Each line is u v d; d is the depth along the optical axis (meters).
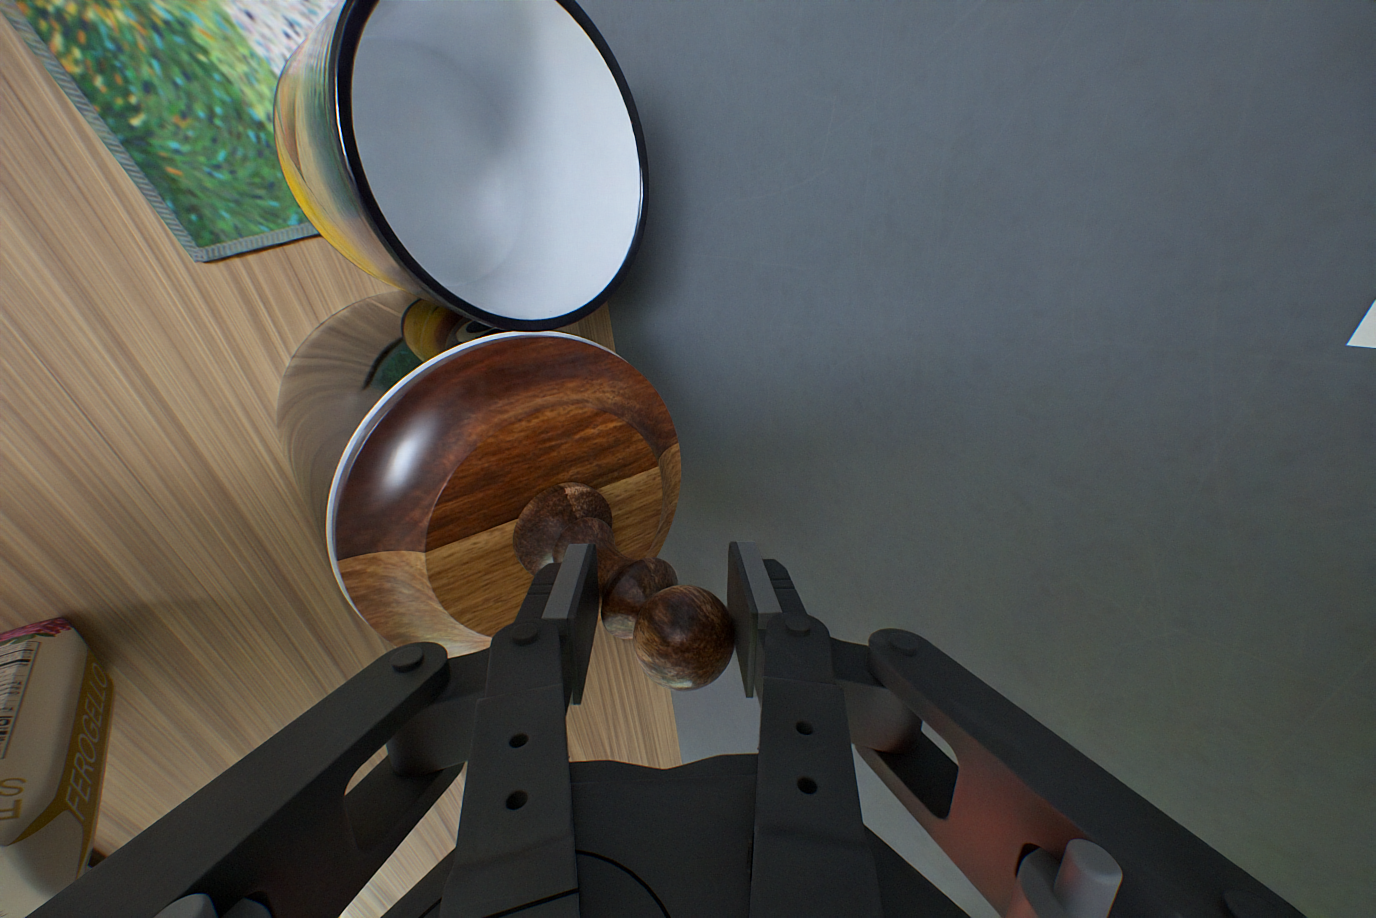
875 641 0.099
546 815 0.060
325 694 0.273
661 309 0.255
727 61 0.175
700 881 0.060
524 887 0.051
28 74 0.157
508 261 0.220
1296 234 0.101
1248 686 0.135
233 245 0.189
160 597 0.216
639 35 0.199
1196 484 0.126
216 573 0.225
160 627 0.220
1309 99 0.095
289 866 0.070
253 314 0.202
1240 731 0.141
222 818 0.066
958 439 0.165
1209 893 0.060
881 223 0.157
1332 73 0.092
